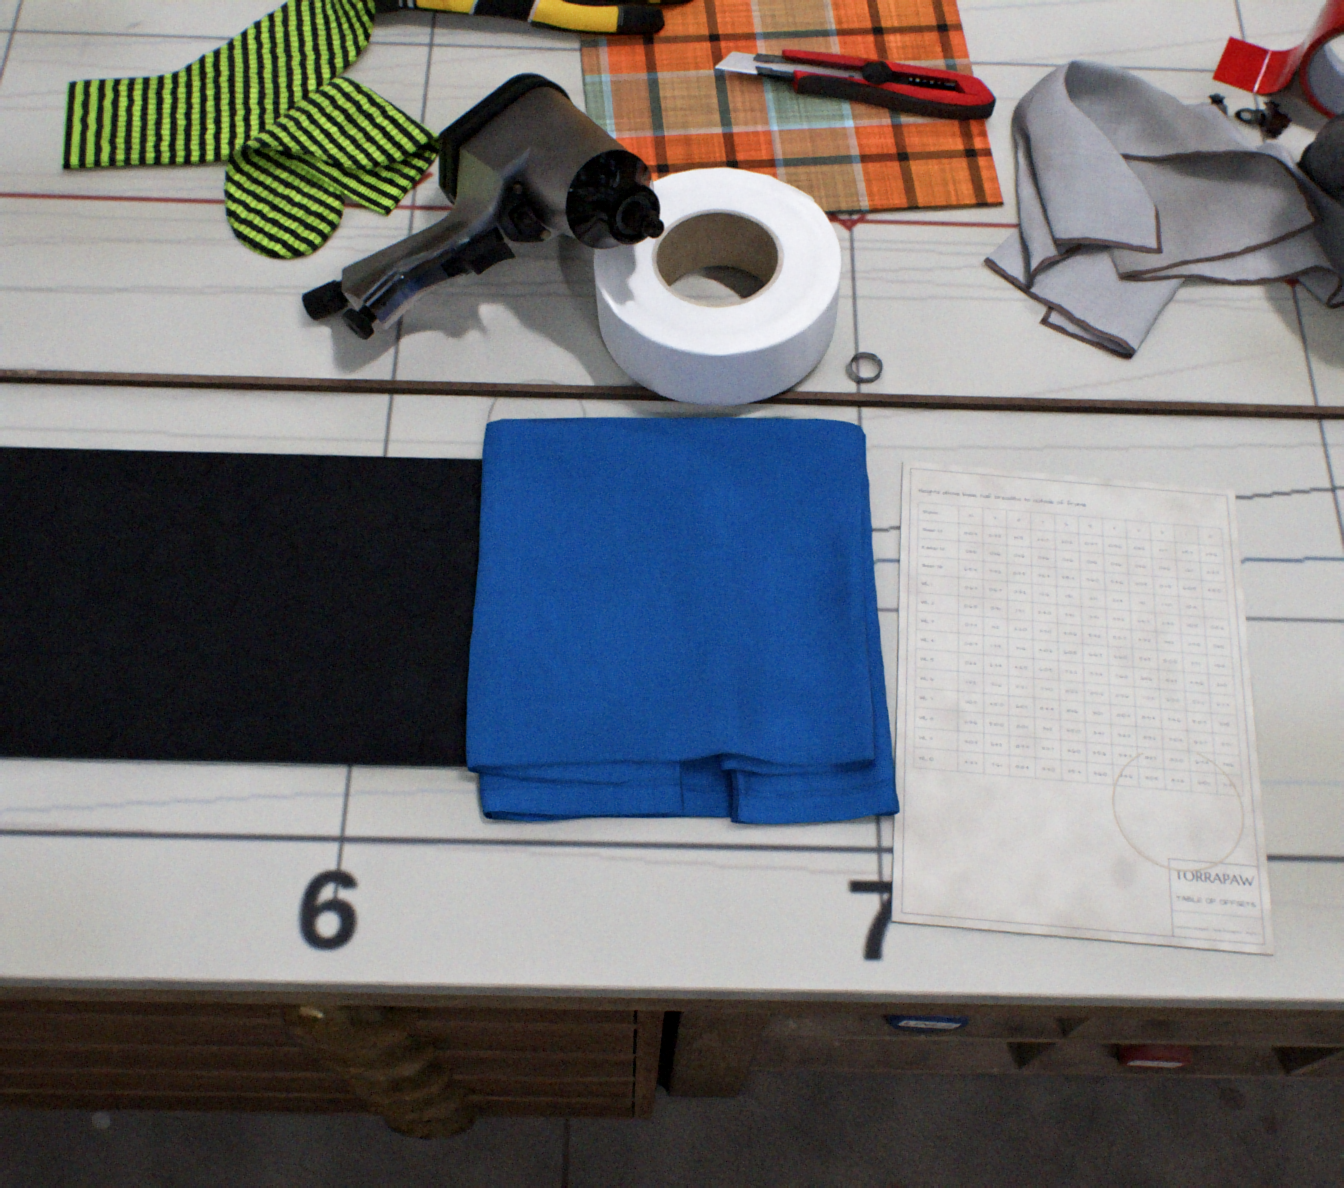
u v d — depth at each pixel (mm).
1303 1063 1397
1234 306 1052
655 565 933
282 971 834
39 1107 1486
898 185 1083
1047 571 954
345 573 933
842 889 865
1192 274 1051
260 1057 1219
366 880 858
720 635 904
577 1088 1344
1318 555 969
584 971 840
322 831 869
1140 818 886
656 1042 1143
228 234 1050
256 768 884
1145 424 1007
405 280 978
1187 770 900
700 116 1105
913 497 974
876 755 888
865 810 876
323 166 1065
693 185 1013
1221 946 855
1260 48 1157
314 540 943
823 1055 1427
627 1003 909
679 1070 1435
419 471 966
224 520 947
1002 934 856
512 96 1005
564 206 943
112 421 982
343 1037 1017
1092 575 954
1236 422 1010
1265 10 1176
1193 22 1167
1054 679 922
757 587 933
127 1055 1218
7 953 834
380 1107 1337
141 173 1070
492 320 1026
